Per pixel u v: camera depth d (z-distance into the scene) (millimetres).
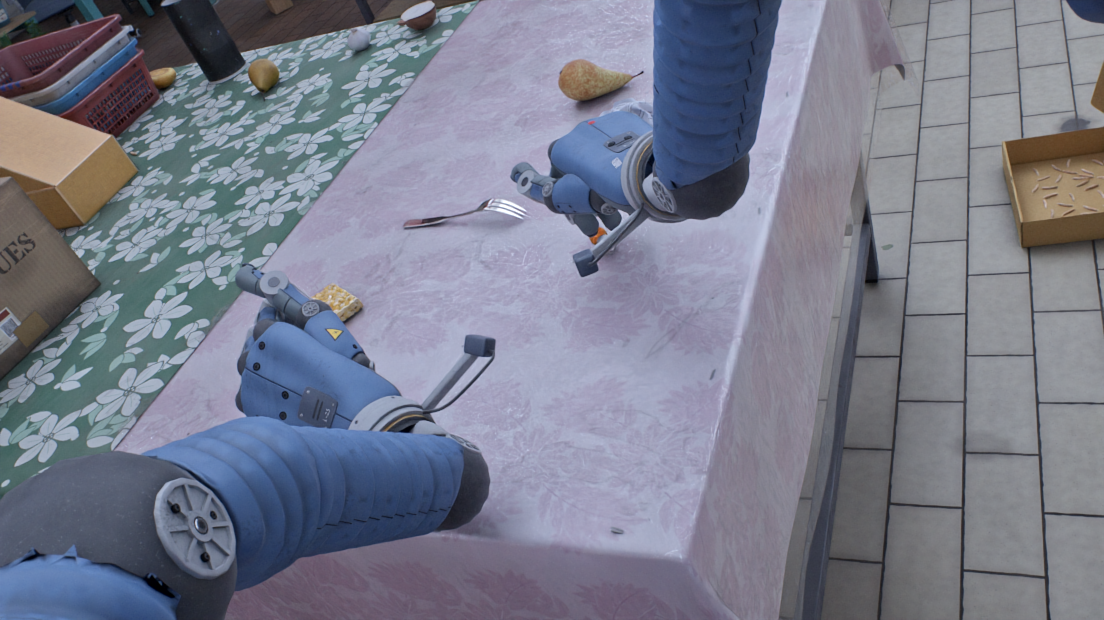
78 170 1722
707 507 779
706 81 601
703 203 750
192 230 1535
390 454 628
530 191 1013
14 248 1372
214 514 403
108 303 1435
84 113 1988
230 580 401
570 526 791
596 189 902
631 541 757
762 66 619
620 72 1384
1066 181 2086
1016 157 2178
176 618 367
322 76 1909
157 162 1854
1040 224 1929
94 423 1179
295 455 507
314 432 578
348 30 2091
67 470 379
